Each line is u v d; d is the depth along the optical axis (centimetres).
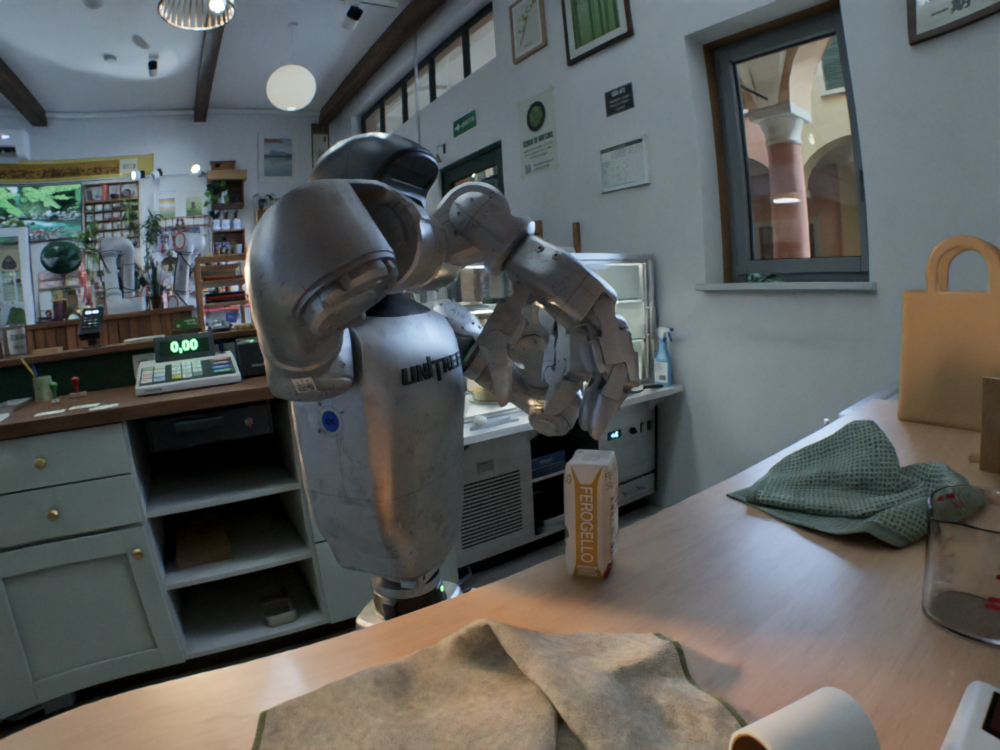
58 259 464.3
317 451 50.7
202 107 494.8
